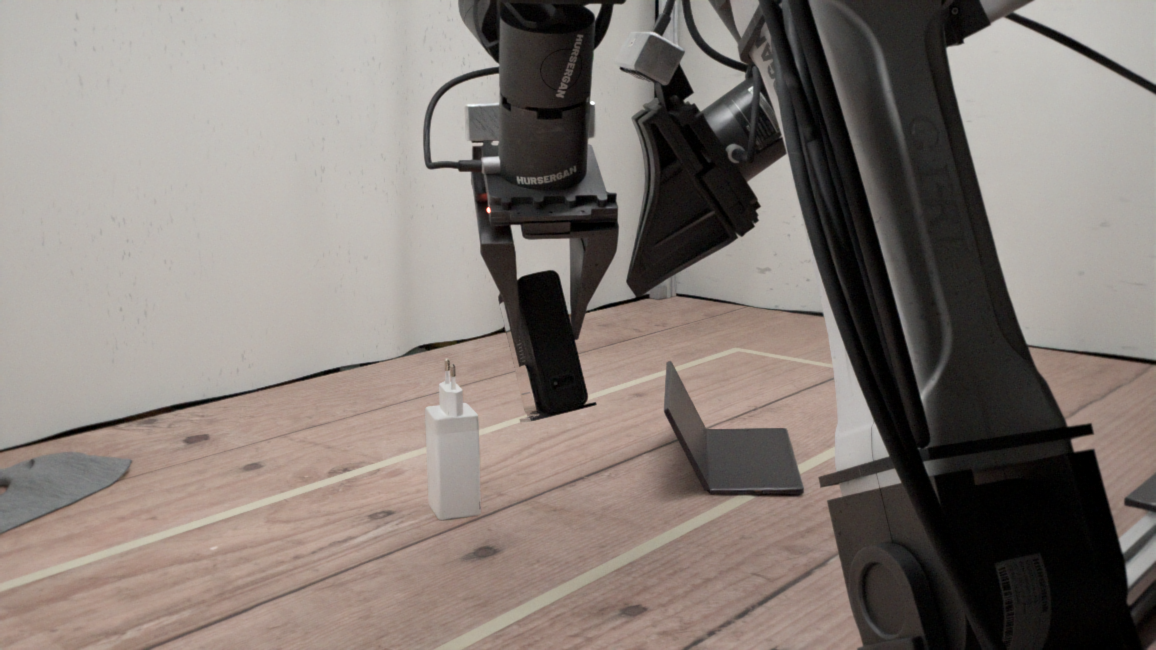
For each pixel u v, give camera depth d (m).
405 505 0.898
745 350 1.379
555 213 0.735
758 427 1.084
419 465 0.989
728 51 1.614
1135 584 0.681
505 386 1.234
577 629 0.697
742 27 0.452
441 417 0.855
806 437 1.054
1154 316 1.310
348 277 1.315
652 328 1.503
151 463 1.001
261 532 0.848
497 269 0.750
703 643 0.678
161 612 0.724
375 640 0.686
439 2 1.367
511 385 1.237
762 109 0.775
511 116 0.727
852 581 0.402
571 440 1.052
